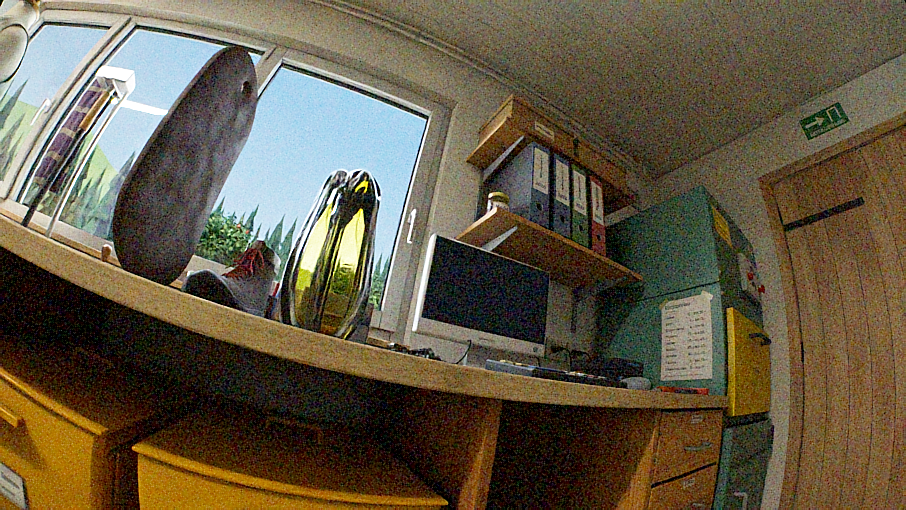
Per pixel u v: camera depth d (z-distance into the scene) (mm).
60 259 186
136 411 310
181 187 356
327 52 1152
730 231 1111
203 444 321
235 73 388
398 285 1092
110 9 678
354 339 704
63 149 475
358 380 908
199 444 315
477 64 1509
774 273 1184
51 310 363
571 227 1047
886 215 609
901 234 531
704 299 948
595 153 1276
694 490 592
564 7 1138
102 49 682
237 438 402
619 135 1819
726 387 802
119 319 614
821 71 802
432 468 483
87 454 182
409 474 468
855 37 511
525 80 1601
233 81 393
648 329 1143
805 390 887
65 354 338
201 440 331
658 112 1555
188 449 284
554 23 1231
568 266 1178
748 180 1396
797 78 930
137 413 305
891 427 427
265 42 1067
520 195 1045
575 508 639
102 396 285
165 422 387
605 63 1369
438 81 1354
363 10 1230
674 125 1601
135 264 288
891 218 583
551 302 1335
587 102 1646
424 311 860
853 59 609
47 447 151
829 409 744
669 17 1008
